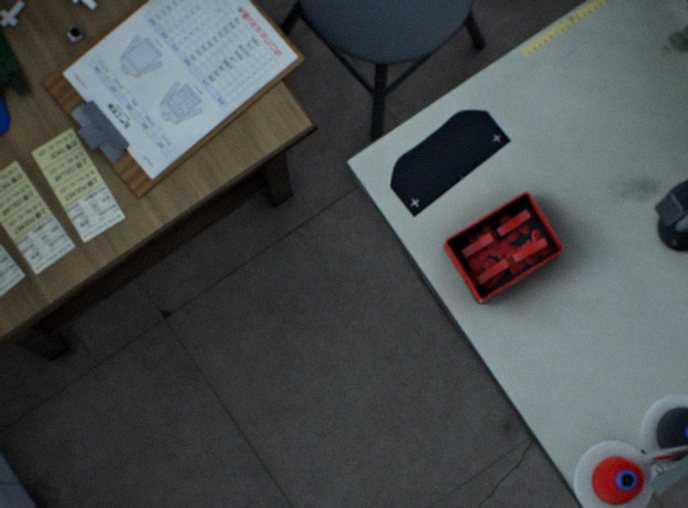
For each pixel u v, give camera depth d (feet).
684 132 8.709
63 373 11.089
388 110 11.205
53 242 8.831
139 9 8.904
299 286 11.128
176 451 11.056
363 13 9.749
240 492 11.039
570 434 8.606
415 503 11.036
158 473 11.047
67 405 11.075
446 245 8.506
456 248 8.602
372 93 10.600
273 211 11.160
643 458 7.667
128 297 11.122
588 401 8.617
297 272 11.134
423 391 11.084
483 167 8.695
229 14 8.902
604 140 8.706
